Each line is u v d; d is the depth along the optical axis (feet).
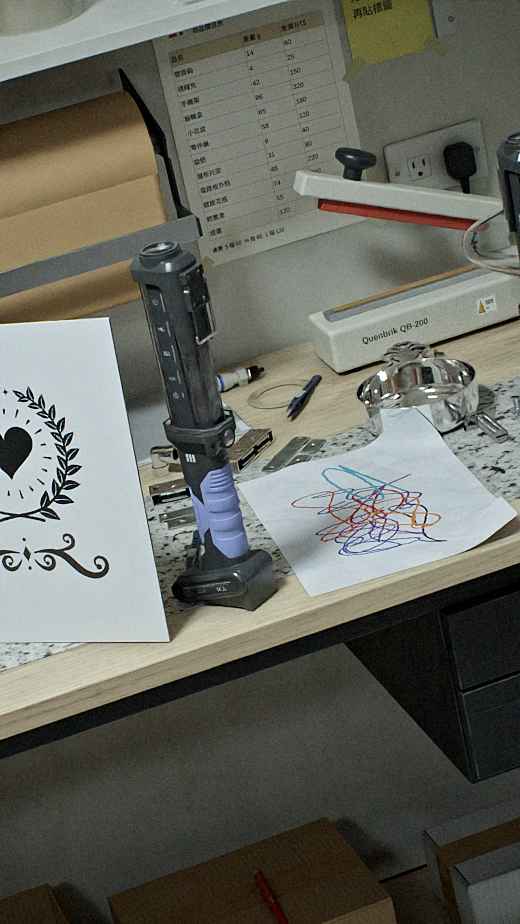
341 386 9.204
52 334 7.395
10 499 7.645
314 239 9.611
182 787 10.191
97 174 8.651
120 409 7.398
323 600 7.665
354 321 9.251
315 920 9.357
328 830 9.905
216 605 7.782
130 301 8.842
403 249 9.740
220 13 8.388
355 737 10.370
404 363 8.906
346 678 10.268
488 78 9.624
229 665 7.755
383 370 8.888
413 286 9.364
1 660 7.730
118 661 7.572
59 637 7.752
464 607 7.931
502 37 9.589
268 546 8.085
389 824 10.557
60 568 7.665
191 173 9.368
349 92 9.462
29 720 7.454
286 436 8.883
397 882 10.297
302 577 7.832
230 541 7.649
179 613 7.783
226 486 7.583
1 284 8.568
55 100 9.123
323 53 9.380
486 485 8.171
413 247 9.751
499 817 9.997
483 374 9.035
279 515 8.279
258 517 8.298
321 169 9.525
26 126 8.671
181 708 10.075
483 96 9.641
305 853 9.787
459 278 9.392
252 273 9.576
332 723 10.315
